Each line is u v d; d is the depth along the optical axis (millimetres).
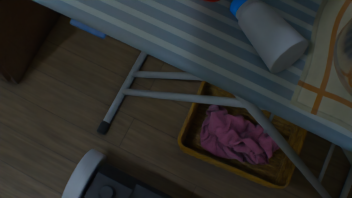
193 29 605
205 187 1396
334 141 577
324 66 599
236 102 1046
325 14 623
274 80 590
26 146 1403
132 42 599
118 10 608
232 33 607
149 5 612
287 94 586
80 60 1495
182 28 605
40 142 1409
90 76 1480
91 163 1216
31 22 1343
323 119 578
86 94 1462
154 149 1422
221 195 1391
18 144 1403
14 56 1339
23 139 1409
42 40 1489
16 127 1418
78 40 1515
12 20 1220
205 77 591
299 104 581
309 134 1462
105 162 1324
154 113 1456
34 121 1427
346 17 624
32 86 1460
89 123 1435
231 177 1409
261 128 1355
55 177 1380
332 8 626
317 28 615
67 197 1191
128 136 1430
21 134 1413
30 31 1367
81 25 688
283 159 1403
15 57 1349
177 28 604
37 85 1462
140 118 1449
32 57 1475
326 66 600
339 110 581
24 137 1411
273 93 585
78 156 1403
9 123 1421
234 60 595
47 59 1490
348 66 544
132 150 1418
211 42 601
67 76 1476
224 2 620
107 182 1177
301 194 1403
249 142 1315
